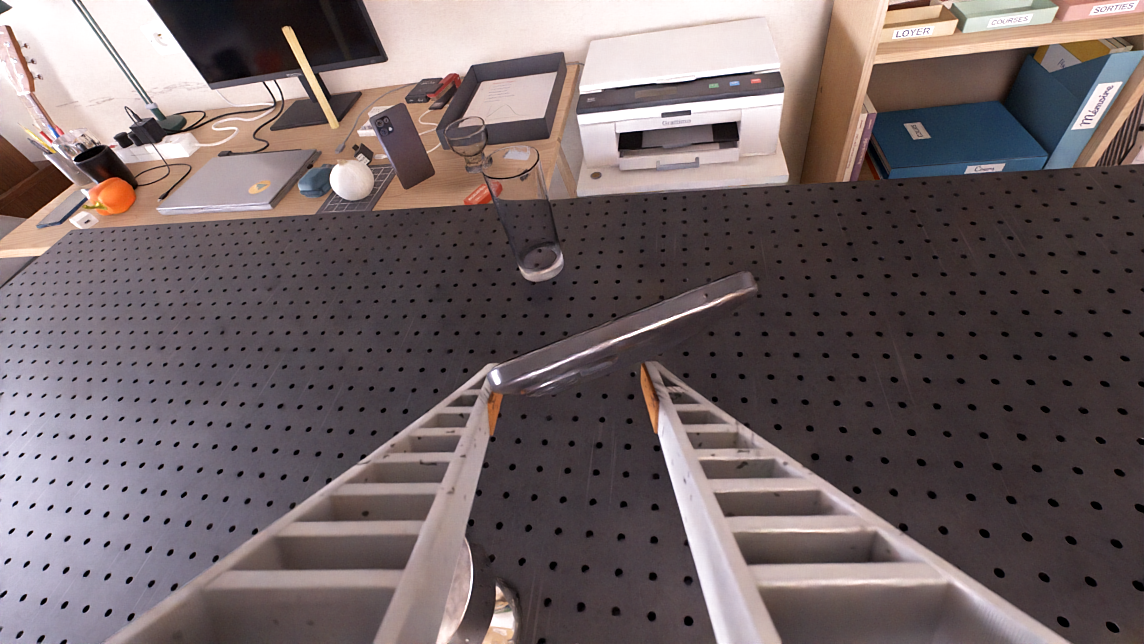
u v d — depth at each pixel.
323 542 0.083
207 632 0.073
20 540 0.485
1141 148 1.105
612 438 0.445
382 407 0.514
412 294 0.623
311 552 0.083
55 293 0.779
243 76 1.335
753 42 1.064
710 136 1.057
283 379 0.566
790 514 0.094
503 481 0.436
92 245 0.859
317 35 1.235
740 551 0.083
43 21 1.485
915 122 1.262
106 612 0.423
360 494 0.093
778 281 0.531
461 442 0.110
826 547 0.083
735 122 1.083
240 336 0.629
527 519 0.411
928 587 0.072
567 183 1.496
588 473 0.427
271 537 0.082
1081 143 1.079
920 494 0.370
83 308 0.735
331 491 0.094
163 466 0.519
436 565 0.081
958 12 0.989
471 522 0.424
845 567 0.074
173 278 0.744
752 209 0.614
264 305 0.662
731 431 0.114
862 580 0.071
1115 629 0.304
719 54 1.055
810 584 0.072
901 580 0.071
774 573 0.073
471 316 0.578
